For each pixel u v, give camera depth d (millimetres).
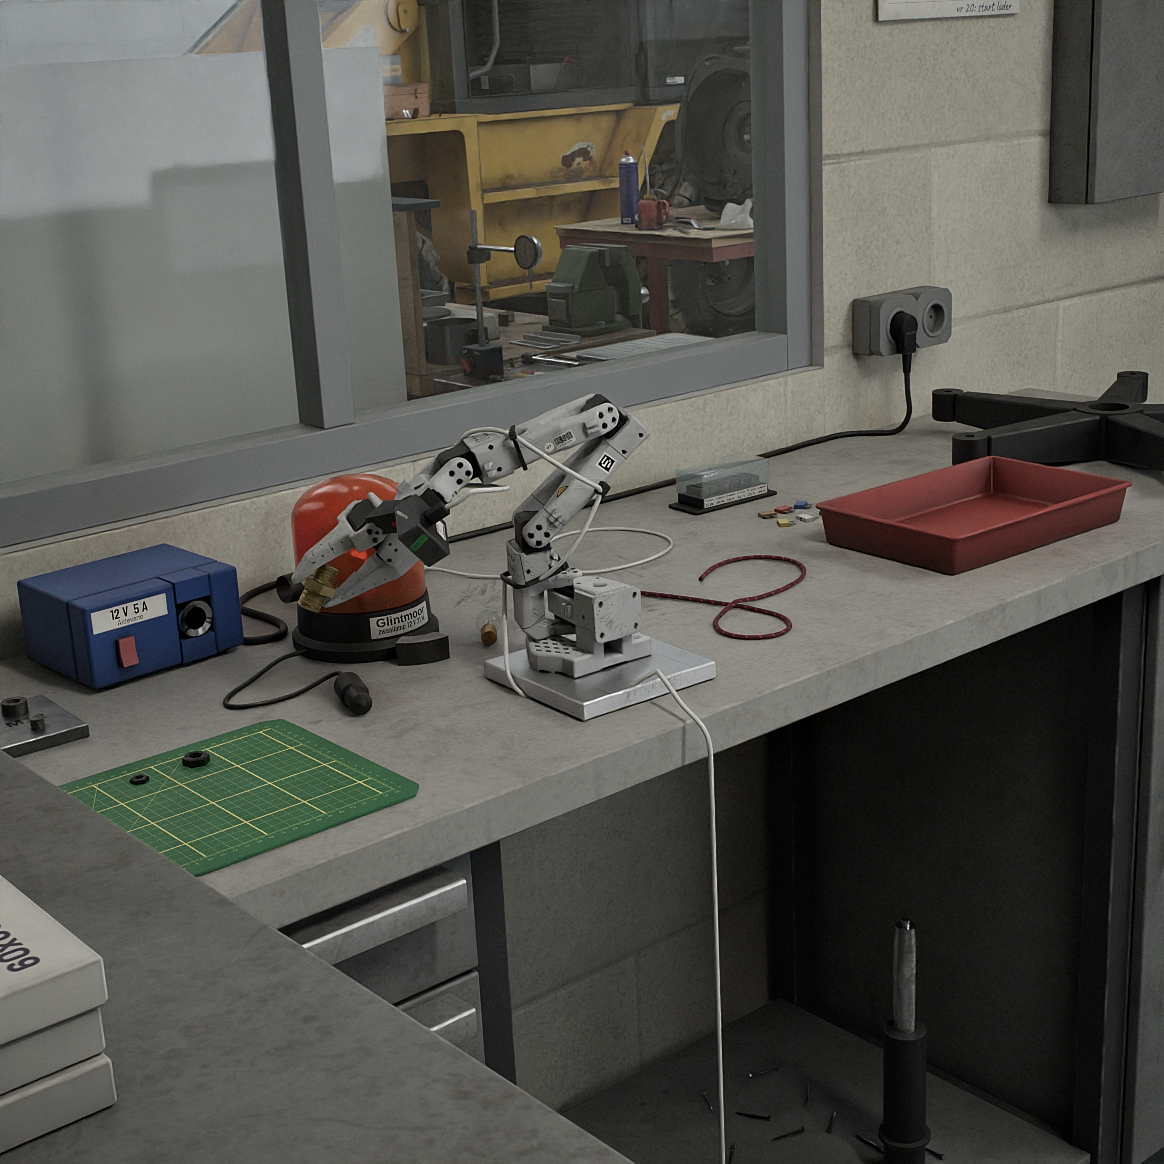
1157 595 1955
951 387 2571
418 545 1430
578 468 1533
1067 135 2581
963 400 2372
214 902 520
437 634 1642
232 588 1668
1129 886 2070
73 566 1690
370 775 1384
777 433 2352
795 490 2167
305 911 1251
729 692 1525
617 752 1421
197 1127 412
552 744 1433
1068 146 2584
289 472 1898
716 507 2094
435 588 1854
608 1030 2368
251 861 1255
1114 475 2161
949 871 2289
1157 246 2841
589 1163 392
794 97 2276
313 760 1418
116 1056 443
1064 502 1886
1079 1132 2166
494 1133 404
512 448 1504
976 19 2446
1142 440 2140
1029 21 2522
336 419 1928
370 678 1603
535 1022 2276
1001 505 2044
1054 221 2652
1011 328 2636
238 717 1525
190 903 520
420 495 1488
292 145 1838
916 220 2448
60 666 1627
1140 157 2625
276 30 1811
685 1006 2460
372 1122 410
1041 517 1869
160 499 1805
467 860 1370
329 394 1916
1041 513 1858
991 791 2203
